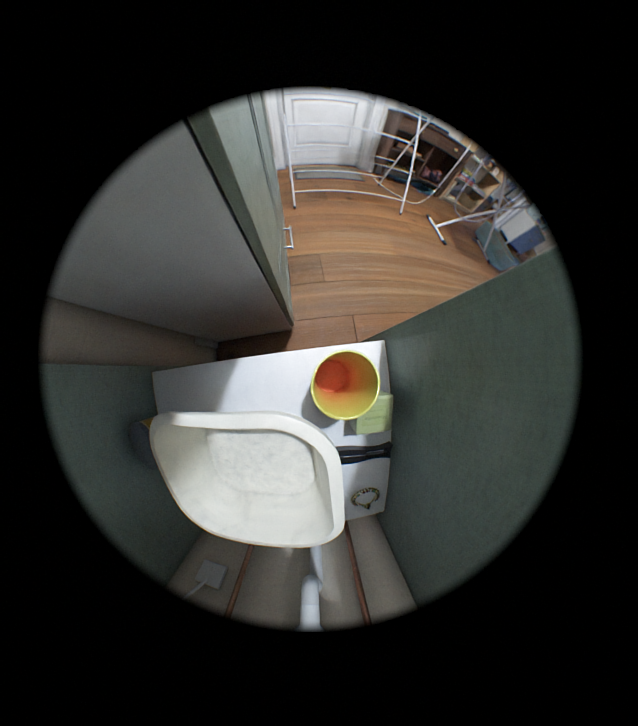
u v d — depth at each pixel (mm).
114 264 74
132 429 161
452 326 116
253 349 706
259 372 283
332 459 150
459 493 80
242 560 162
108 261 62
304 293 717
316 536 153
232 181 68
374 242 732
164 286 181
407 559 101
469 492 67
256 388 282
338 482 149
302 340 708
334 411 174
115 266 78
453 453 109
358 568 132
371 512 269
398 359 242
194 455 228
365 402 170
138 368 237
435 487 123
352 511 270
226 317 415
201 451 250
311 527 174
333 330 710
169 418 151
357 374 221
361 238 733
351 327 711
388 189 766
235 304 344
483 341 80
